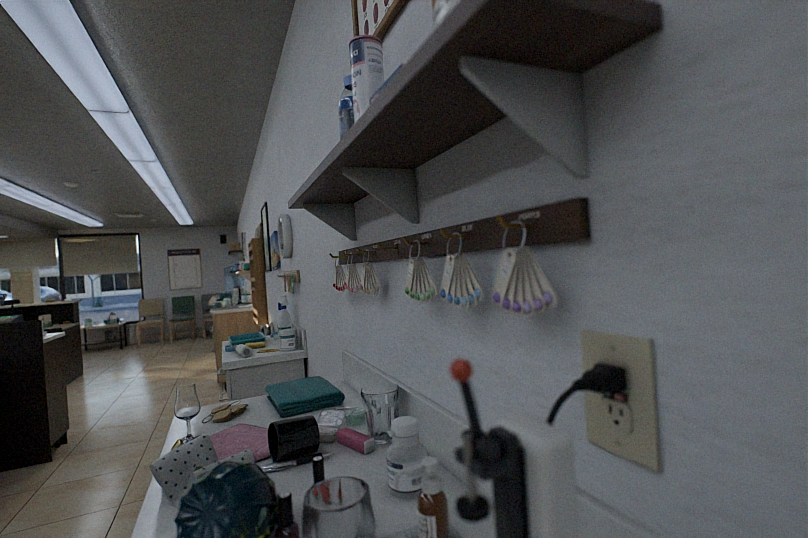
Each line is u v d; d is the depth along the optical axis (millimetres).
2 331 2946
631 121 384
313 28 1492
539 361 520
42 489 2631
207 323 9186
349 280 1126
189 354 7008
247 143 3605
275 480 732
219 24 1881
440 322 753
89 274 8380
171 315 8906
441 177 715
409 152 681
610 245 414
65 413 3382
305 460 784
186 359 6588
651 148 368
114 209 6329
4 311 5676
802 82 272
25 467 2976
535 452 292
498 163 569
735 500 325
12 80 2252
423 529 514
